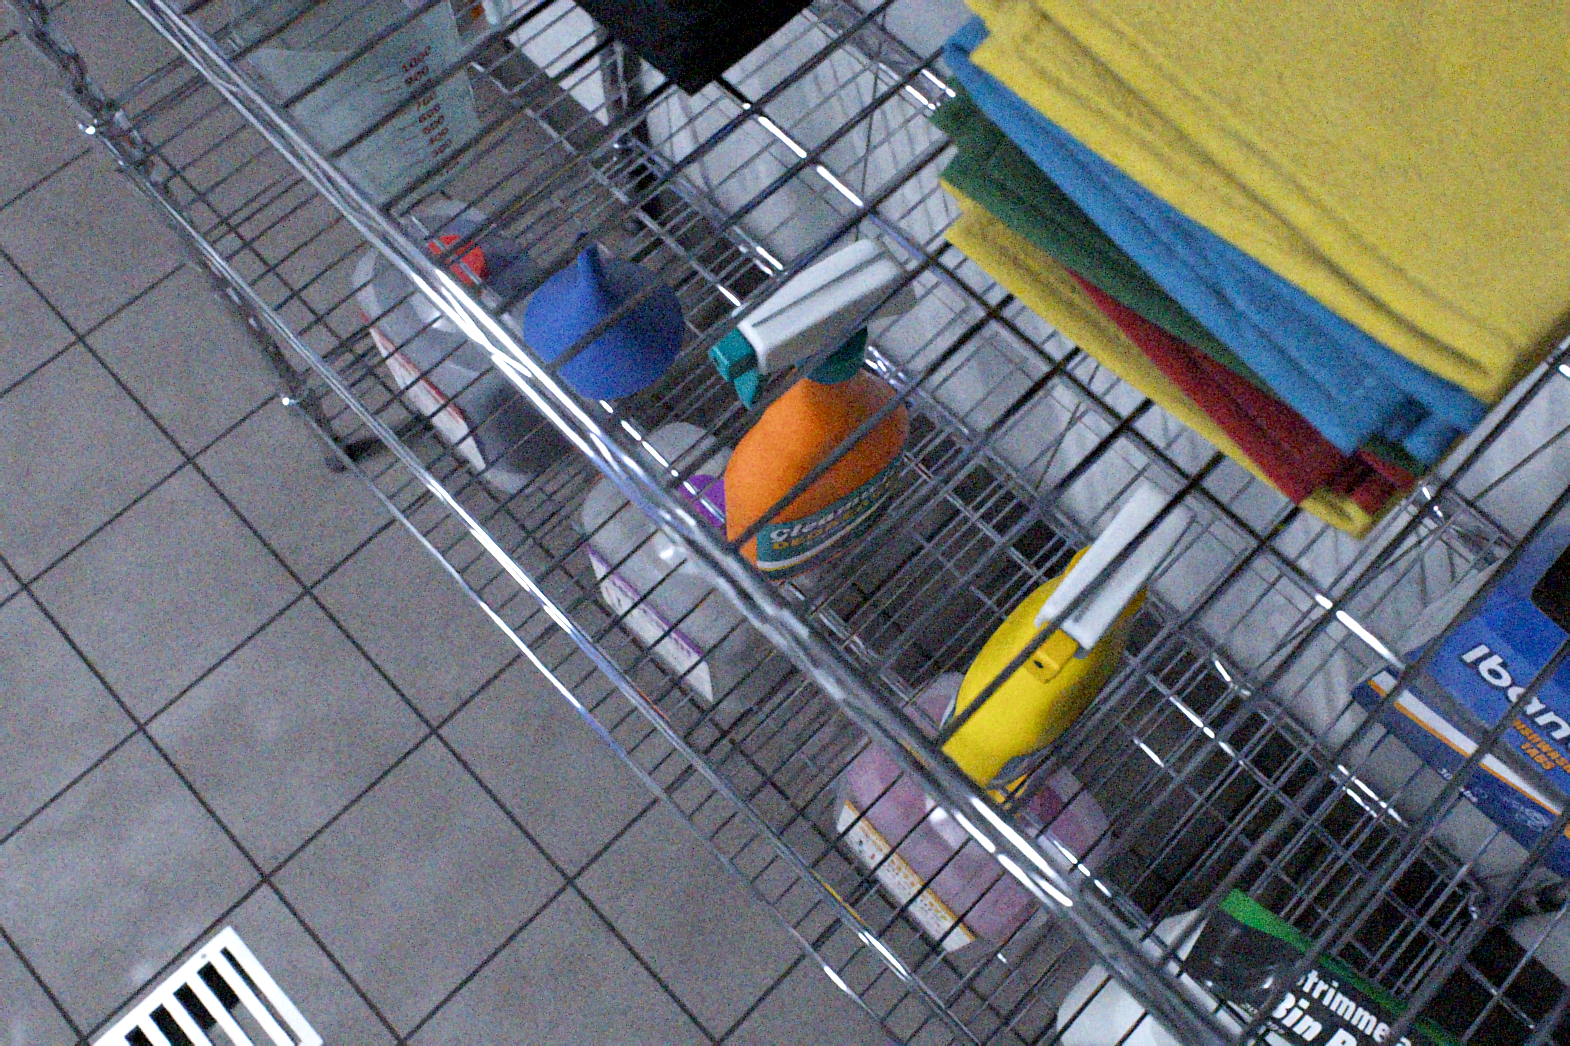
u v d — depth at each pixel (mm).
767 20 418
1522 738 665
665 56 399
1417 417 319
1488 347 288
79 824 1277
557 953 1244
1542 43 326
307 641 1346
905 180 409
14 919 1245
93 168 1542
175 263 1500
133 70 1593
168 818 1281
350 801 1290
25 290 1483
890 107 1010
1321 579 1009
